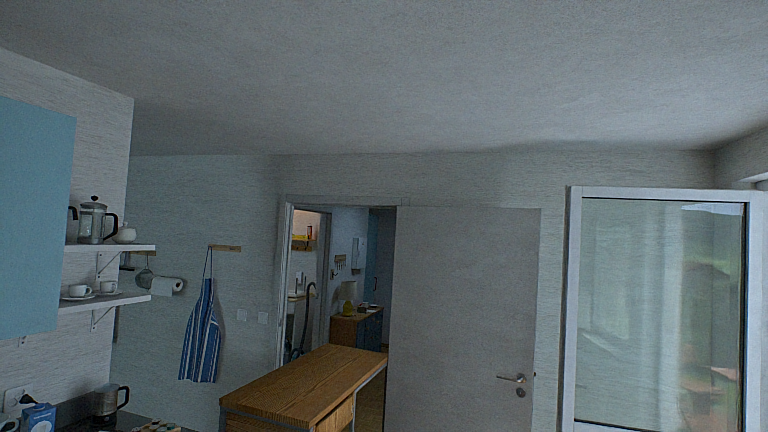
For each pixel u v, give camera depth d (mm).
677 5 894
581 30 1021
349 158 2787
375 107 1742
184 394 3118
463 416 2241
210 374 2989
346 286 4286
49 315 1219
